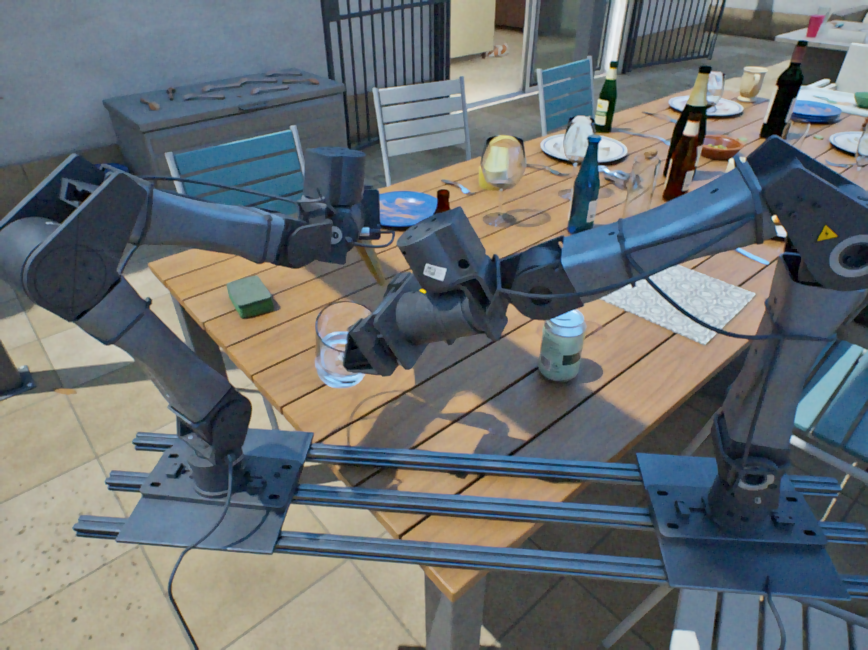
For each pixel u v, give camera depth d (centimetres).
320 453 78.6
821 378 139.2
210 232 56.0
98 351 221.0
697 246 48.3
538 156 180.0
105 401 198.3
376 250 130.2
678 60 614.6
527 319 107.9
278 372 95.7
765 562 64.6
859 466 174.1
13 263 44.4
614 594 141.6
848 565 147.7
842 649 88.1
